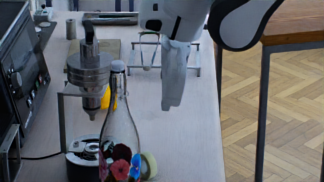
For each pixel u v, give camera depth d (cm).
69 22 227.9
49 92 193.9
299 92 433.3
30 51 181.2
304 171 349.7
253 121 398.5
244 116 404.2
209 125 176.3
